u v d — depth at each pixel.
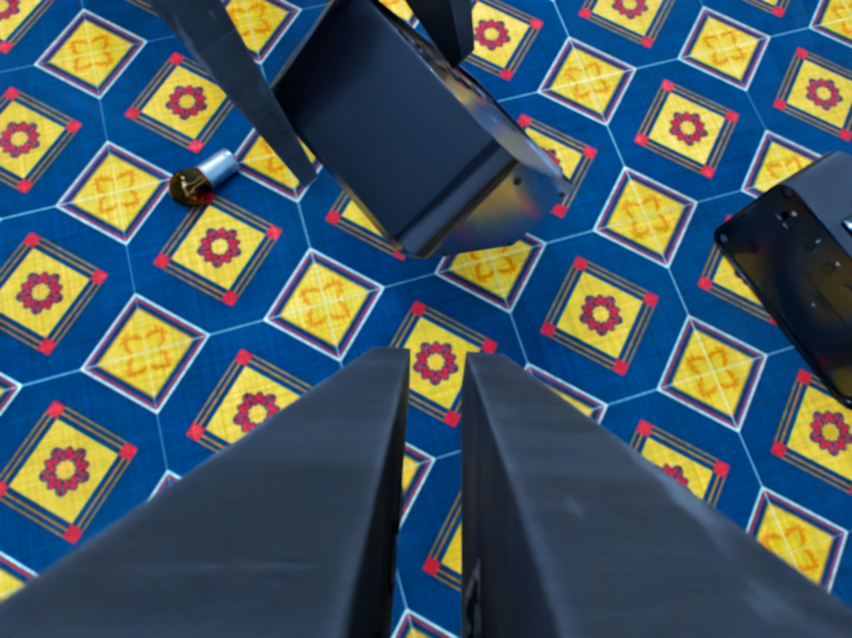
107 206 0.352
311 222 0.355
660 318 0.350
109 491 0.309
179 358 0.329
